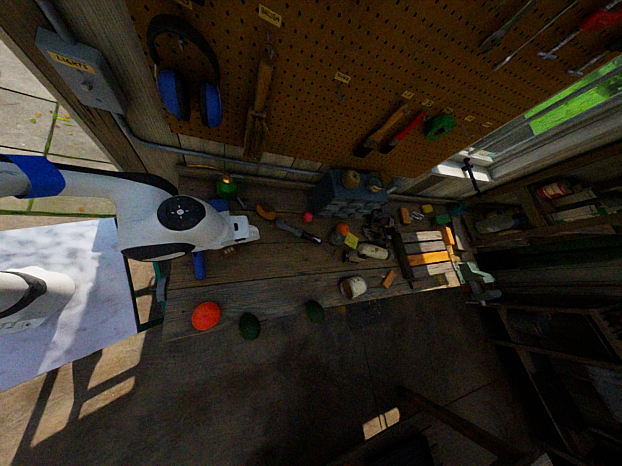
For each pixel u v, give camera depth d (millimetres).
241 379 1375
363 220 1134
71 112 562
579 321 2358
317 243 934
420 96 600
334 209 951
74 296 685
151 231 346
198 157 753
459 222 1469
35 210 1251
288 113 586
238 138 653
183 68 456
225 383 1335
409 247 1116
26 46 442
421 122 698
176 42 416
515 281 2740
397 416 1759
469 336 2438
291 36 423
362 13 408
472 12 443
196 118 571
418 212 1375
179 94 434
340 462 1290
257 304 753
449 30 462
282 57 454
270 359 1481
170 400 1216
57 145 1391
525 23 484
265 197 914
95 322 684
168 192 411
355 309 1911
